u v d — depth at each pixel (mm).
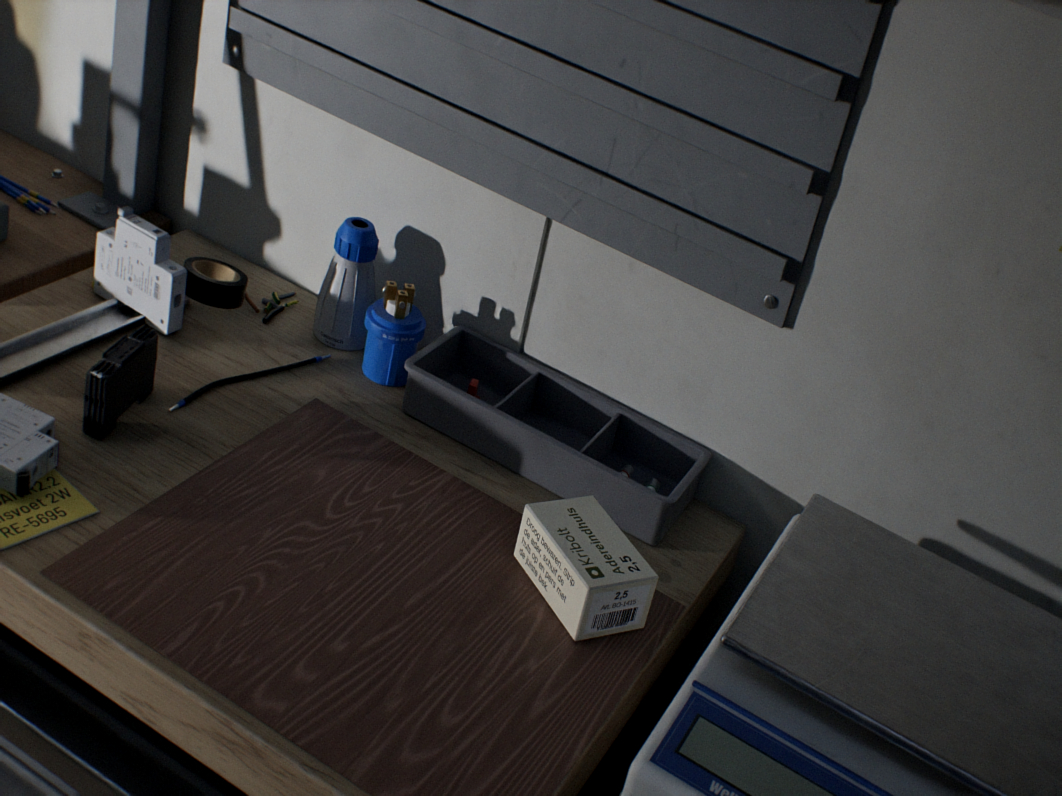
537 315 1124
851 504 1040
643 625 933
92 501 904
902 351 985
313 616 862
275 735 771
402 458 1037
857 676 799
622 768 1150
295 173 1200
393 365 1111
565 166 1053
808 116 961
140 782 861
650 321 1076
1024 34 884
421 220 1151
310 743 771
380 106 1129
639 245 1053
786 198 986
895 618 859
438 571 932
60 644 826
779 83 964
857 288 987
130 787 855
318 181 1191
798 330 1019
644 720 1194
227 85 1207
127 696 810
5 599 839
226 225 1256
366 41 1117
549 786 790
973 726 787
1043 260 920
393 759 777
